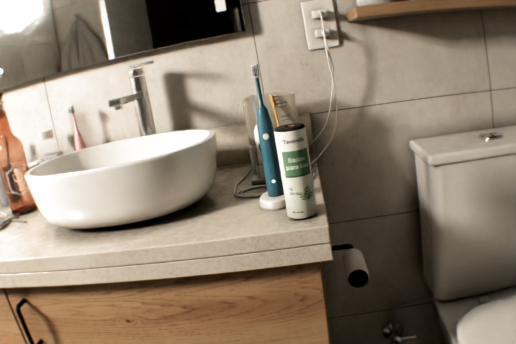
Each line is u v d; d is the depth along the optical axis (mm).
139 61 1149
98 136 1214
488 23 1031
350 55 1095
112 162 1070
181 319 789
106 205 784
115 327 810
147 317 796
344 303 1277
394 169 1160
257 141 960
